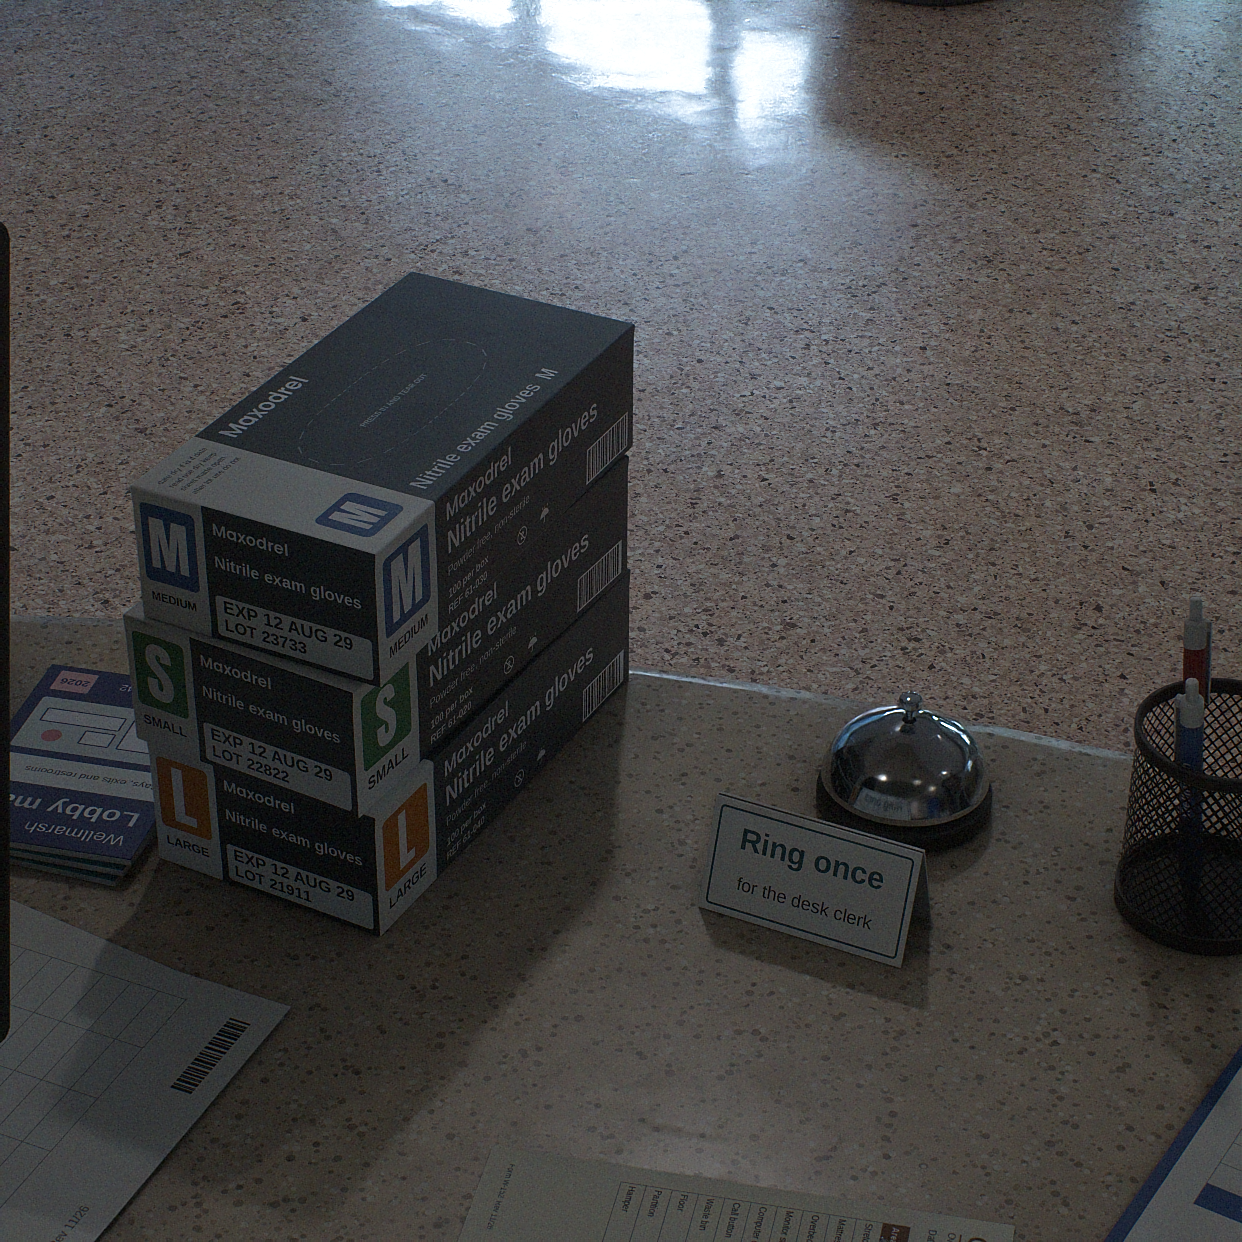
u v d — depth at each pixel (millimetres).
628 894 1332
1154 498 3152
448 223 3742
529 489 1313
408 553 1222
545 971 1285
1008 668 2866
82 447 3235
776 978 1281
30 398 3332
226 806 1311
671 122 4028
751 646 2898
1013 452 3237
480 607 1311
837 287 3589
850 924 1293
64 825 1353
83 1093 1211
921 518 3113
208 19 4353
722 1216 1154
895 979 1281
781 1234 1146
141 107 4063
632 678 1483
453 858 1350
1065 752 1430
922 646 2899
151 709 1302
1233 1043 1246
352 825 1277
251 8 4393
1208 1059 1237
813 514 3119
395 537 1207
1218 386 3374
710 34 4312
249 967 1286
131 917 1315
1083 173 3889
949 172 3889
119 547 3052
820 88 4136
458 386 1319
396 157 3920
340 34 4304
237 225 3733
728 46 4271
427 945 1300
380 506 1227
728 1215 1155
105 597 2968
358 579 1206
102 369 3393
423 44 4271
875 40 4296
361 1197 1164
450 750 1316
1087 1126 1201
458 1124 1200
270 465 1256
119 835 1347
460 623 1298
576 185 3845
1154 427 3289
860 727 1371
